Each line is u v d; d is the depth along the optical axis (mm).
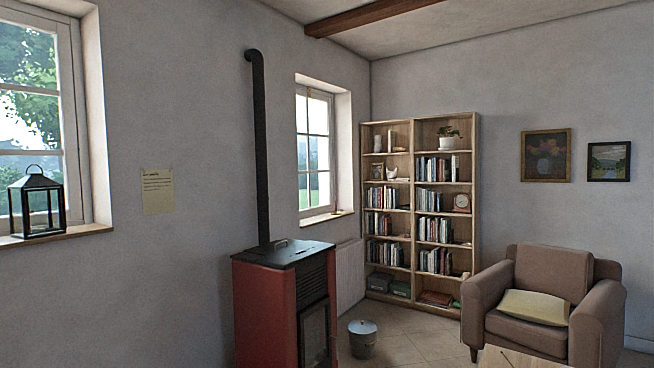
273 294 1707
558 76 2706
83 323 1435
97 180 1587
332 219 3050
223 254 2054
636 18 2415
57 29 1520
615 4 2448
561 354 1943
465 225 3175
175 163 1780
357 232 3510
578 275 2315
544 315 2075
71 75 1567
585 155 2637
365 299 3580
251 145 2235
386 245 3444
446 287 3319
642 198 2457
